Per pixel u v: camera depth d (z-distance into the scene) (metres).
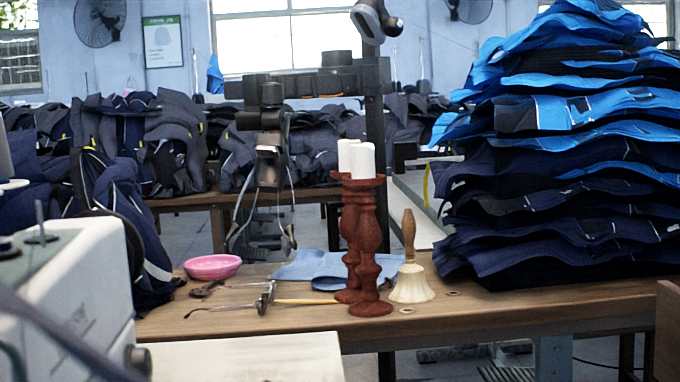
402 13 8.423
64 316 0.546
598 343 3.012
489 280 1.310
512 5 8.501
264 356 1.053
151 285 1.324
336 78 1.734
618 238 1.307
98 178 1.286
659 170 1.279
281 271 1.509
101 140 3.293
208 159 4.085
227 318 1.239
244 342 1.116
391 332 1.187
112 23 7.479
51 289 0.523
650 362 1.966
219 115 4.072
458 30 8.381
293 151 3.368
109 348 0.663
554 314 1.204
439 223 1.887
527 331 1.250
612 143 1.248
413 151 2.696
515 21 8.532
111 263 0.700
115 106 3.339
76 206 1.270
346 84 1.775
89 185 1.287
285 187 3.421
